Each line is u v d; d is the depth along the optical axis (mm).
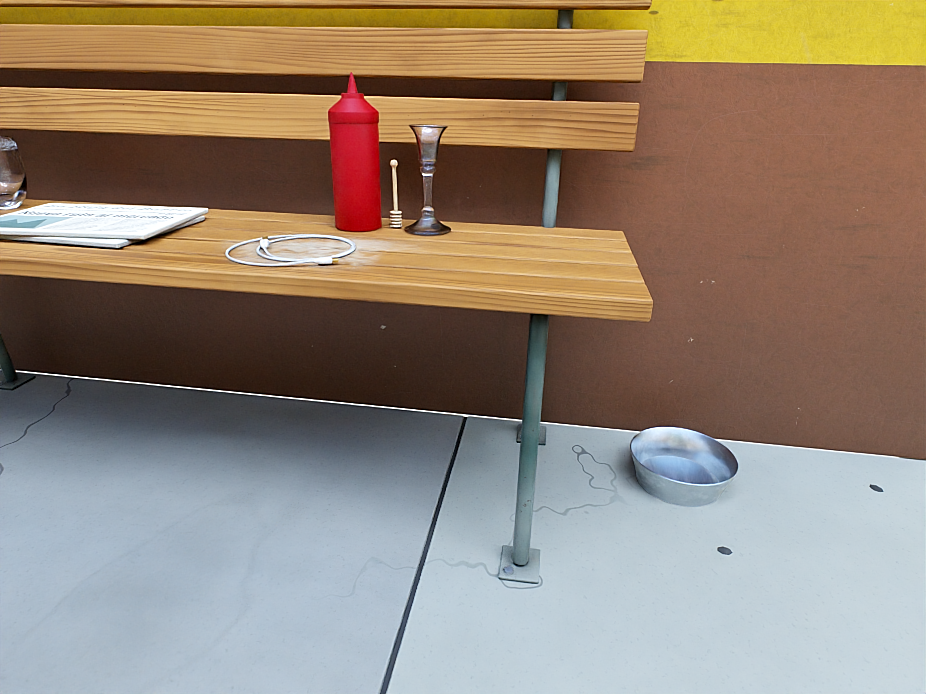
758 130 1011
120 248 852
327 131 1033
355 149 922
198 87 1130
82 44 1054
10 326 1425
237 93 1039
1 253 806
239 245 868
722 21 958
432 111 997
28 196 1279
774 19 946
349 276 743
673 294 1145
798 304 1116
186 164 1195
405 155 1120
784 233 1070
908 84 952
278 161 1163
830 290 1096
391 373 1312
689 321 1161
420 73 983
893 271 1066
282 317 1299
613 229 1114
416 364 1293
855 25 933
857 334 1120
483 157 1099
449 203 1143
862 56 947
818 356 1149
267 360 1349
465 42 958
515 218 1135
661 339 1184
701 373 1199
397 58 981
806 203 1045
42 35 1061
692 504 1041
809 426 1208
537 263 820
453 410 1325
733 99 999
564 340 1217
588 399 1262
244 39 1009
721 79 990
